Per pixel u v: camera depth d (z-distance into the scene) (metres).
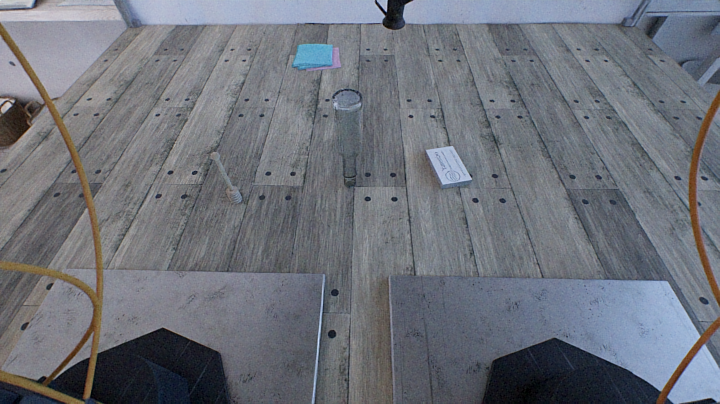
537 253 0.510
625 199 0.572
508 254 0.510
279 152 0.657
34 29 1.578
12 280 0.496
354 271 0.496
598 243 0.519
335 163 0.636
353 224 0.548
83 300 0.461
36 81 0.200
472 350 0.413
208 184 0.608
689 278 0.481
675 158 0.630
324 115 0.727
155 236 0.540
